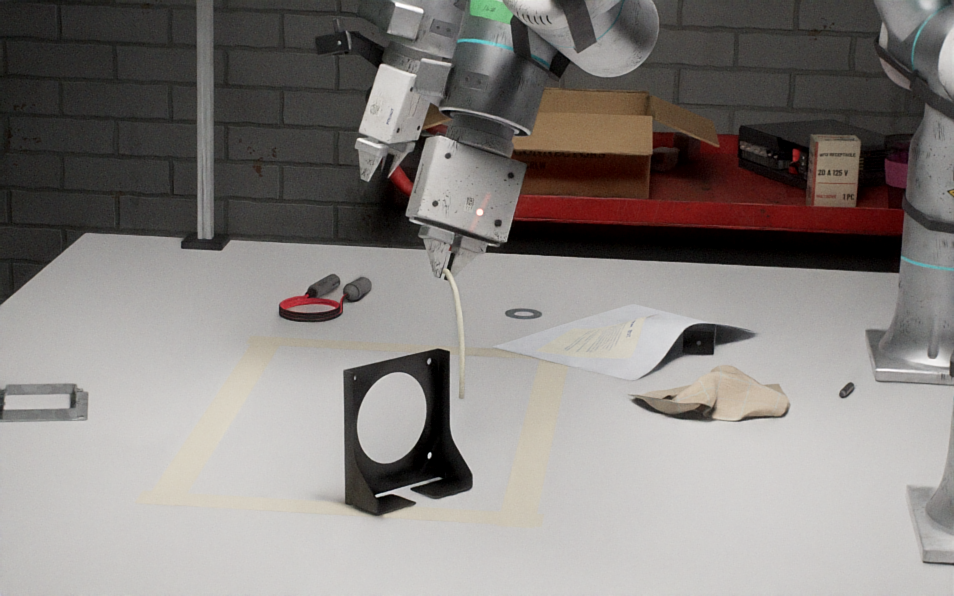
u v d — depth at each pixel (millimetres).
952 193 2676
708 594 2049
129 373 2661
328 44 2634
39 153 4384
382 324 2899
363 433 2469
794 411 2589
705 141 3776
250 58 4299
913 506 2245
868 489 2337
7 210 4419
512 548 2146
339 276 3132
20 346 2758
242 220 4382
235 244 3297
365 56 2630
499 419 2530
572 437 2475
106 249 3246
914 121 4218
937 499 2206
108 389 2598
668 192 3857
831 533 2209
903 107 4213
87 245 3266
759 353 2817
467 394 2617
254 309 2953
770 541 2184
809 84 4218
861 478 2370
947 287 2705
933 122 2669
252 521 2197
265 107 4321
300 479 2319
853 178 3729
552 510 2250
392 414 2537
